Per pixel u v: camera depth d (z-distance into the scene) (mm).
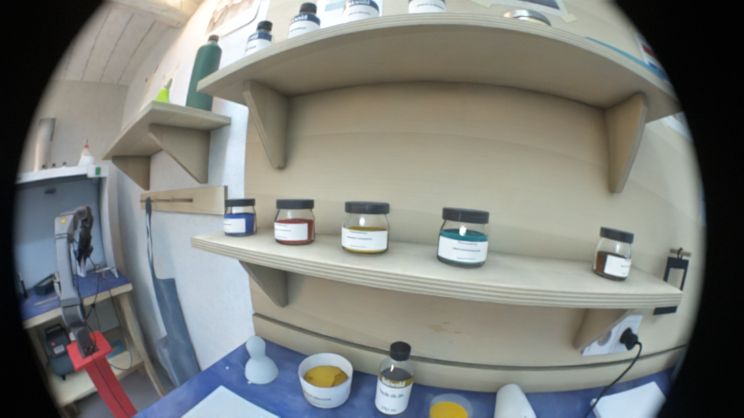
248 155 450
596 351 251
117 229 965
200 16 484
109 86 653
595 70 129
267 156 392
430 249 323
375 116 348
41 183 344
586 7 134
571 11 160
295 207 305
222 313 600
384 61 260
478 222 228
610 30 127
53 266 455
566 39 114
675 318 144
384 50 232
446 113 310
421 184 343
